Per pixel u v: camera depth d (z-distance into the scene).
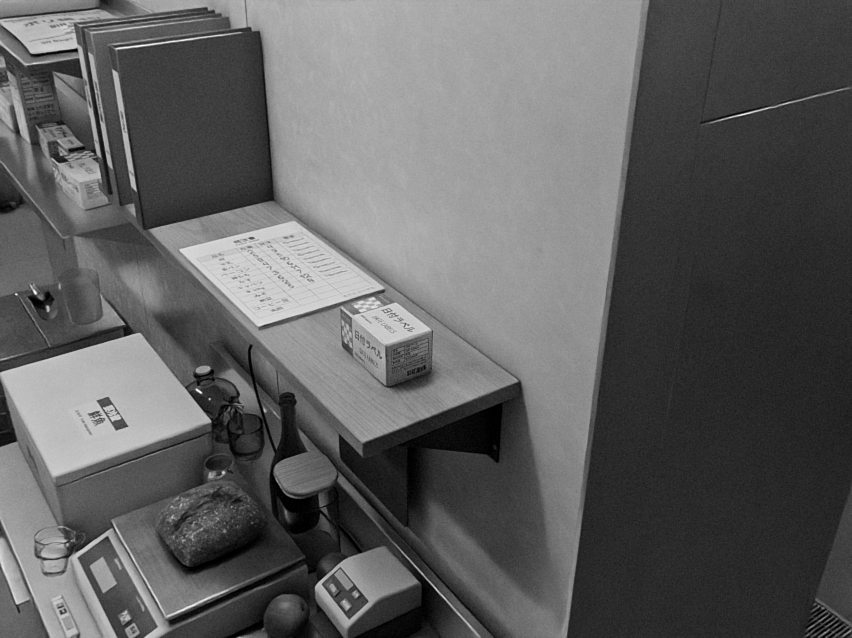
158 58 1.477
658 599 1.424
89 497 1.695
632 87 0.904
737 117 1.019
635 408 1.142
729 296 1.167
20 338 2.729
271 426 1.990
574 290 1.067
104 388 1.867
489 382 1.203
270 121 1.630
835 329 1.372
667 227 1.021
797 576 1.714
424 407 1.153
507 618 1.425
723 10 0.931
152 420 1.777
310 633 1.576
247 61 1.565
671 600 1.452
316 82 1.446
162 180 1.570
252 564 1.562
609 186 0.971
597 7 0.913
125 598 1.535
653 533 1.323
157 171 1.558
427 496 1.535
